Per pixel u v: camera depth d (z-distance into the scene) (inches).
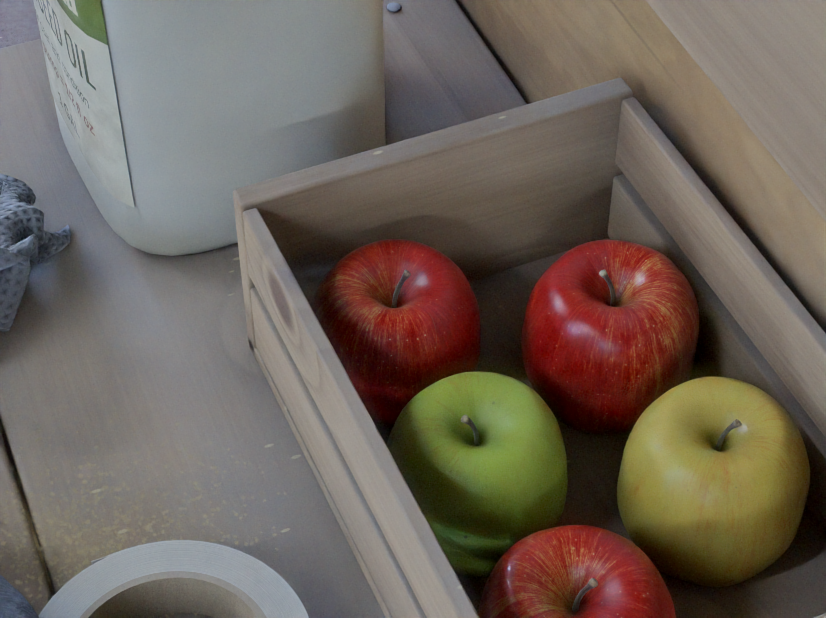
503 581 24.95
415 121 36.11
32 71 37.26
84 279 33.04
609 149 31.44
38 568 28.58
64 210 34.33
